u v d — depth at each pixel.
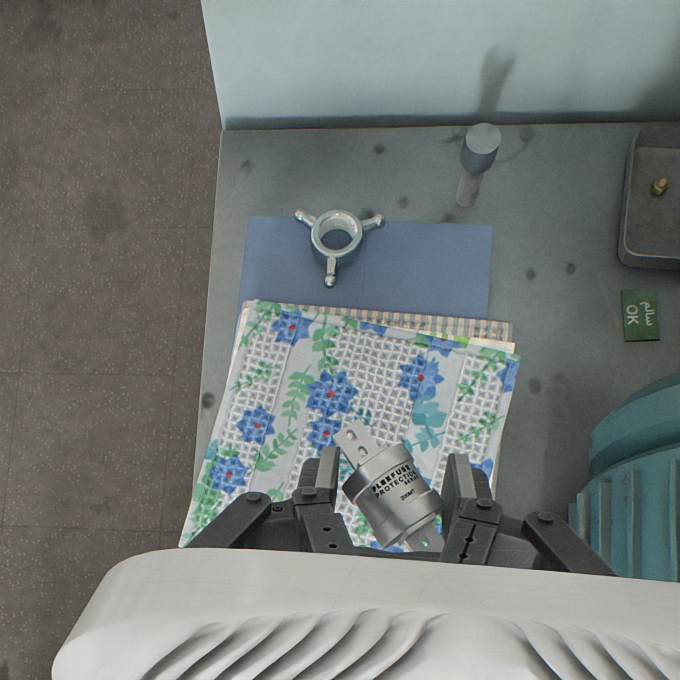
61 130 1.629
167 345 1.532
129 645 0.062
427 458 0.552
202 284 1.543
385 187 0.601
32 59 1.662
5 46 1.674
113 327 1.550
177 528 1.475
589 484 0.445
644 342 0.562
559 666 0.058
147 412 1.516
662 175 0.577
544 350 0.569
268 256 0.601
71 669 0.065
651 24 0.518
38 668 1.463
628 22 0.518
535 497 0.553
